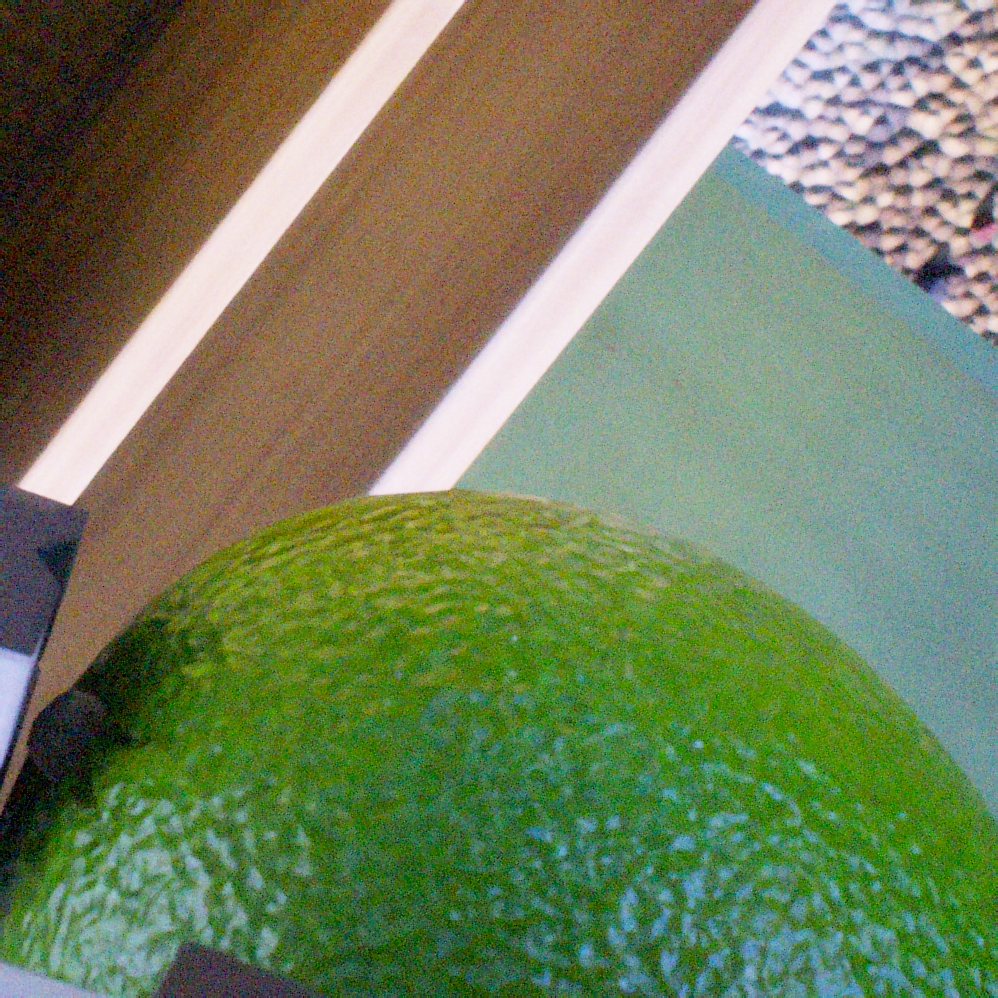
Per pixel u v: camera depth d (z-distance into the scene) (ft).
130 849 0.366
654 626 0.371
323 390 0.998
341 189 1.061
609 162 0.925
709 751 0.356
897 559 1.072
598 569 0.380
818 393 1.160
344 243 1.039
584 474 1.264
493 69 1.016
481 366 0.934
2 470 1.170
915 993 0.357
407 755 0.353
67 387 1.161
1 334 1.239
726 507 1.172
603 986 0.340
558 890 0.343
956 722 1.003
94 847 0.372
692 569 0.390
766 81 0.917
